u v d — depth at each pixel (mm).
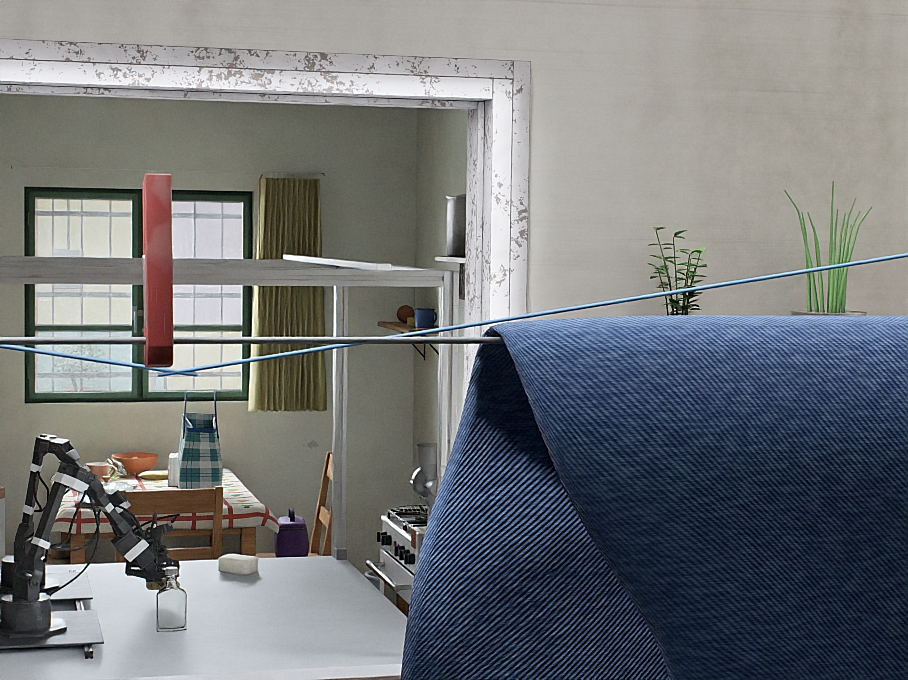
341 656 4381
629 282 2934
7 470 7566
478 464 723
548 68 2873
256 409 7746
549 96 2877
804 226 2939
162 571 4832
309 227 7762
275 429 7856
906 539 726
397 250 7948
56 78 2669
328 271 4204
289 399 7783
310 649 4450
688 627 700
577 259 2907
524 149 2868
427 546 722
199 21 2723
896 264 3059
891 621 724
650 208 2935
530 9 2859
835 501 715
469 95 2838
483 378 715
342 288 5660
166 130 7647
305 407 7806
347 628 4691
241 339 672
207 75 2727
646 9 2910
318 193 7716
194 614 4836
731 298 2983
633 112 2916
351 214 7883
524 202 2873
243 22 2741
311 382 7803
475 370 713
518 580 726
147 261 660
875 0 3016
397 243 7946
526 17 2858
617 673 736
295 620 4779
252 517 6685
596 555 732
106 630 4630
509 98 2855
